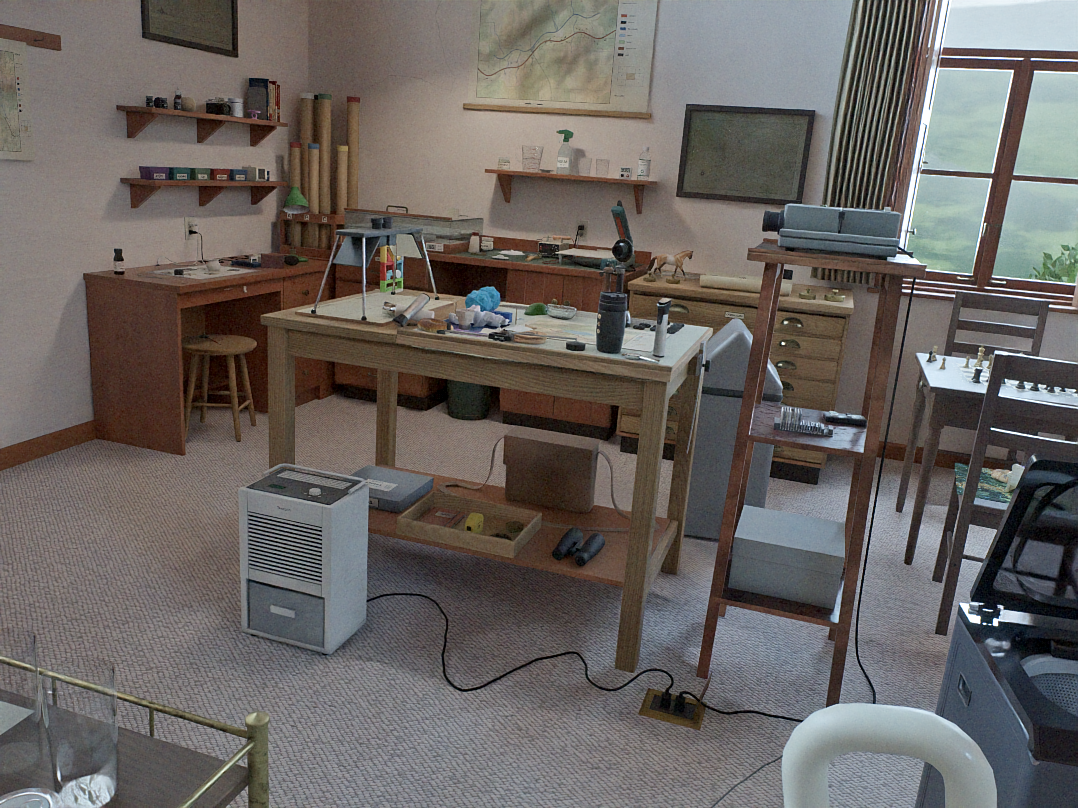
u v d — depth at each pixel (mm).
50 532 3159
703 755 2202
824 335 4039
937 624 2887
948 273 4634
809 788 547
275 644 2554
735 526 2811
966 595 3190
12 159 3501
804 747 542
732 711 2393
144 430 4054
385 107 5233
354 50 5214
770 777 2139
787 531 2559
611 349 2450
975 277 4597
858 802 2074
